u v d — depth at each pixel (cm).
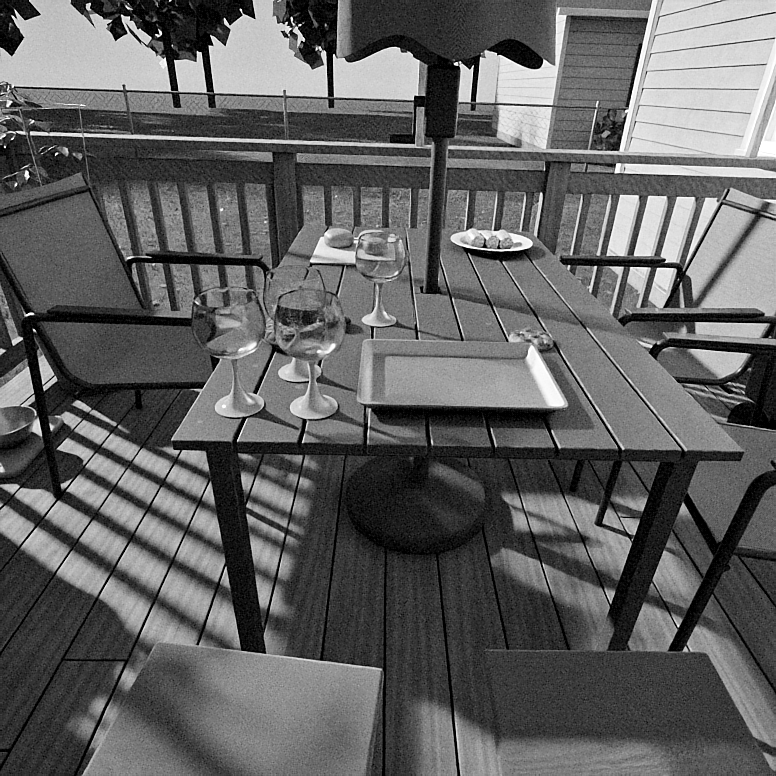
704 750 68.7
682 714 72.6
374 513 161.7
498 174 227.5
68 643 128.2
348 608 139.2
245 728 69.3
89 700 116.7
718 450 80.4
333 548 157.3
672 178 228.9
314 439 79.5
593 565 155.3
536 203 732.2
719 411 232.7
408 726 114.0
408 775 105.9
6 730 110.8
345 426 82.8
